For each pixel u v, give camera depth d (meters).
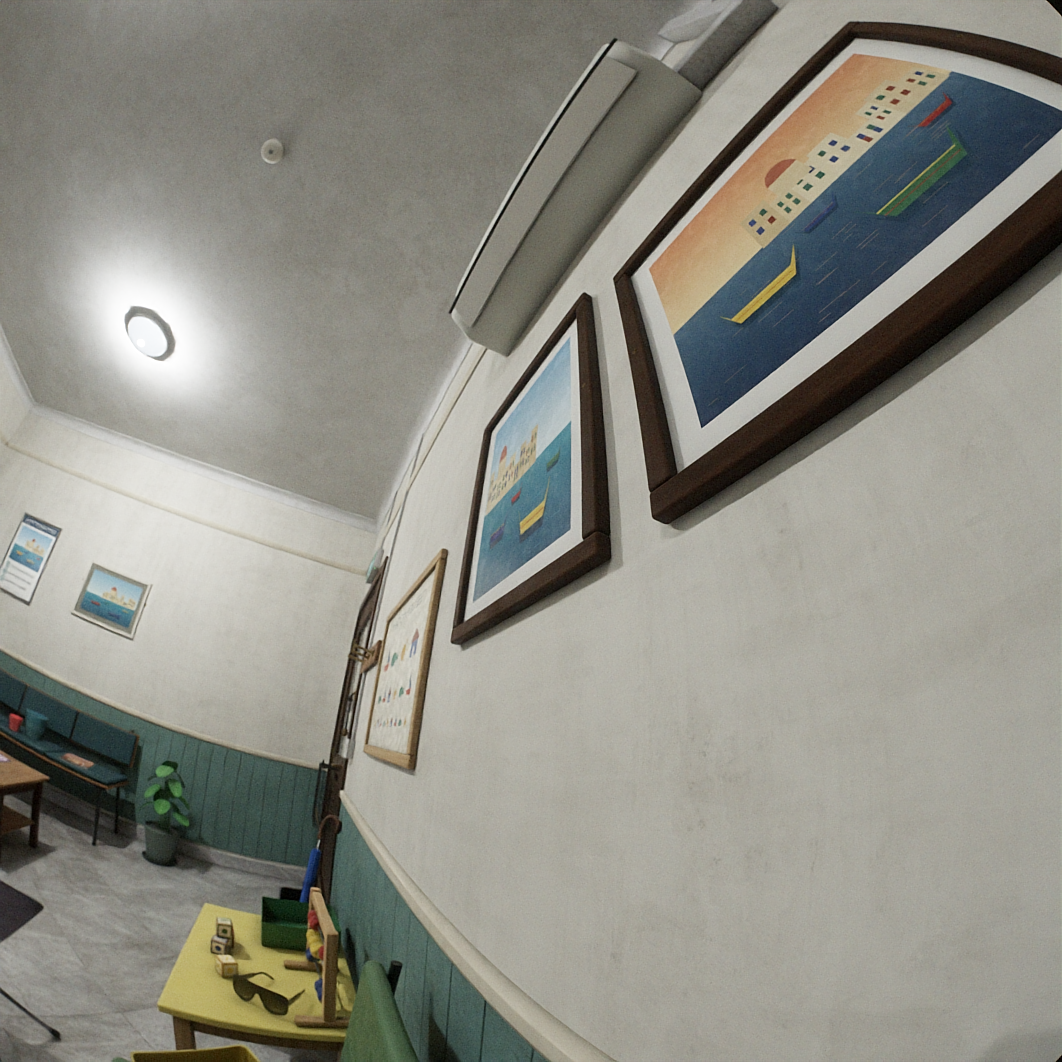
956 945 0.055
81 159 0.763
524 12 0.688
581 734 0.357
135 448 2.736
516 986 0.274
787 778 0.179
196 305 1.708
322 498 3.368
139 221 1.193
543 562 0.519
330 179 1.242
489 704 0.550
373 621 2.045
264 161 1.117
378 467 2.956
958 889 0.071
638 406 0.402
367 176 1.249
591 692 0.366
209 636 2.598
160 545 2.627
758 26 0.318
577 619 0.426
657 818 0.247
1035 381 0.094
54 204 0.886
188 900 1.266
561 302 0.821
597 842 0.285
